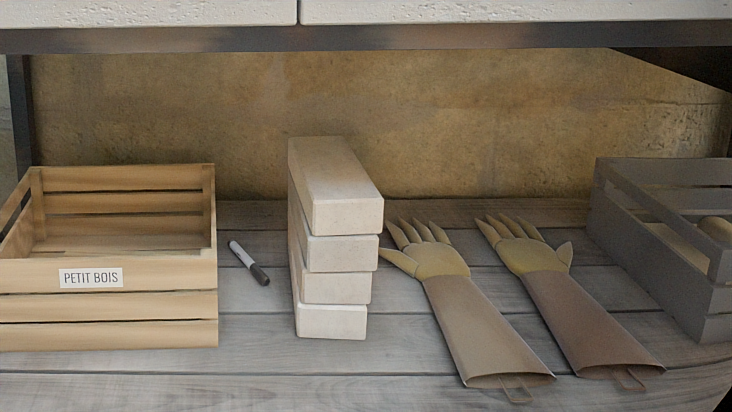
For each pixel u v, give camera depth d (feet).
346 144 3.154
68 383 2.473
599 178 3.403
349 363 2.548
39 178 3.459
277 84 3.966
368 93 3.954
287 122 4.022
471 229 3.582
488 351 2.486
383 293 3.008
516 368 2.388
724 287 2.481
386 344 2.653
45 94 4.038
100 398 2.392
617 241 3.195
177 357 2.606
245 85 3.977
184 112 4.030
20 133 3.885
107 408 2.343
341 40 1.776
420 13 1.667
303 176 2.806
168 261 2.549
